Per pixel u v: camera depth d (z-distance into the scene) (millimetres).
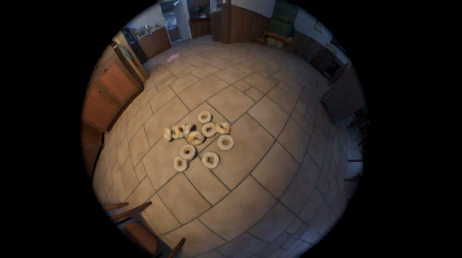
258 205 330
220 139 442
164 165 413
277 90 649
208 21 1751
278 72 803
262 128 502
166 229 232
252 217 301
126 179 333
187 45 1512
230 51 1048
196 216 305
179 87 667
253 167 417
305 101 622
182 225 269
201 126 509
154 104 603
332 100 444
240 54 988
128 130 505
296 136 478
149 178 372
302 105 595
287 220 258
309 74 980
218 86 648
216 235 252
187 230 254
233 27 972
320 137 467
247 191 367
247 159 434
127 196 273
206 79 694
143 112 576
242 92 622
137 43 752
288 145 456
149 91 696
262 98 599
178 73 786
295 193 332
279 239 193
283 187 359
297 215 260
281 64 943
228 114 540
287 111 558
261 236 231
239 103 575
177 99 606
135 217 207
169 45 1594
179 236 222
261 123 515
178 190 362
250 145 463
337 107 401
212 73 736
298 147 447
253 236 239
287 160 420
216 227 278
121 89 422
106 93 266
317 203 255
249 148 457
